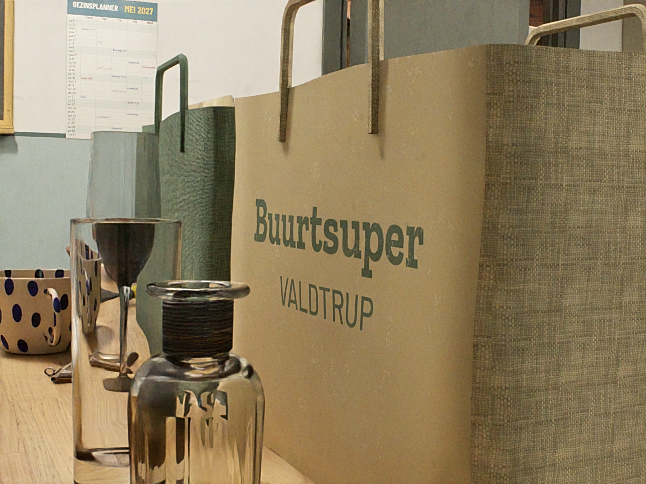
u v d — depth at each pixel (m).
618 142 0.406
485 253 0.391
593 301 0.407
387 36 3.203
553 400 0.401
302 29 3.355
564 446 0.405
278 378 0.595
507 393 0.389
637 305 0.417
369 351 0.484
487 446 0.394
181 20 3.180
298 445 0.572
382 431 0.469
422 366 0.436
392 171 0.459
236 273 0.668
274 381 0.601
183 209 0.826
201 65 3.218
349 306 0.505
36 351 0.934
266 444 0.626
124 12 3.098
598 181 0.401
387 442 0.464
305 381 0.560
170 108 3.186
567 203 0.396
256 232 0.632
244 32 3.271
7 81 2.956
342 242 0.512
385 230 0.468
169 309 0.443
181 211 0.834
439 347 0.421
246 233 0.651
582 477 0.411
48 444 0.620
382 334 0.473
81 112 3.067
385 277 0.470
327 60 3.384
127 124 3.129
